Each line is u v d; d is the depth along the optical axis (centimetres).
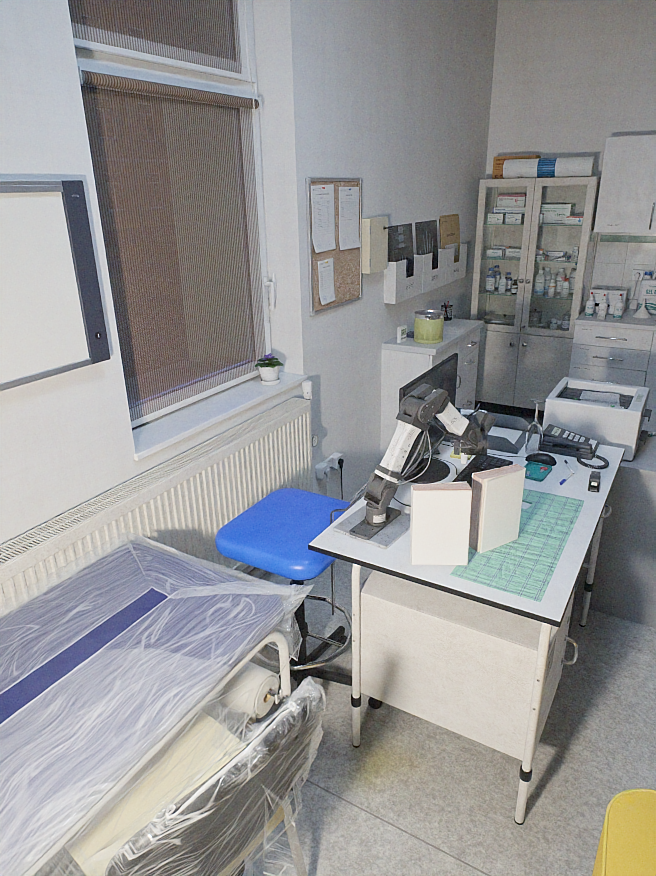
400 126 348.4
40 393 182.9
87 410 198.5
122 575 181.8
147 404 241.5
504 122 466.7
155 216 228.3
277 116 267.5
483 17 424.6
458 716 187.7
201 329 260.3
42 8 163.1
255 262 283.4
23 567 172.9
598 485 213.1
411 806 192.6
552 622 149.4
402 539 184.2
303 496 225.3
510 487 173.5
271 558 190.2
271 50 258.9
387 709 228.4
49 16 165.1
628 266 456.0
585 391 278.7
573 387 287.1
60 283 178.5
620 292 435.9
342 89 291.6
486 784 199.2
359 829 186.0
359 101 306.4
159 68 222.1
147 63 217.3
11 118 161.3
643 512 252.9
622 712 225.1
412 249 388.0
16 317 168.9
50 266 174.9
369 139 321.4
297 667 208.0
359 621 193.7
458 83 407.9
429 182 396.2
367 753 210.9
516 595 158.0
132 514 205.3
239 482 254.3
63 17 168.5
